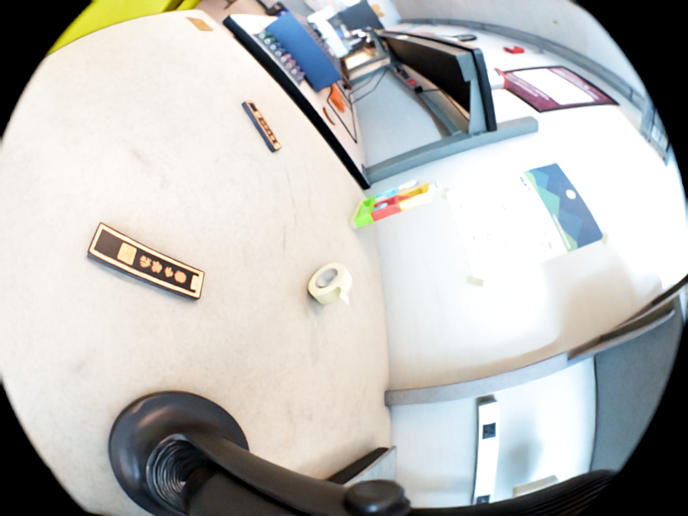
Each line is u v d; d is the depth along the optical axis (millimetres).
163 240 135
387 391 408
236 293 189
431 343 459
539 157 451
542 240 386
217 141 203
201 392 126
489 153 570
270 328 212
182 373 120
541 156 447
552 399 233
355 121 996
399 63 1277
